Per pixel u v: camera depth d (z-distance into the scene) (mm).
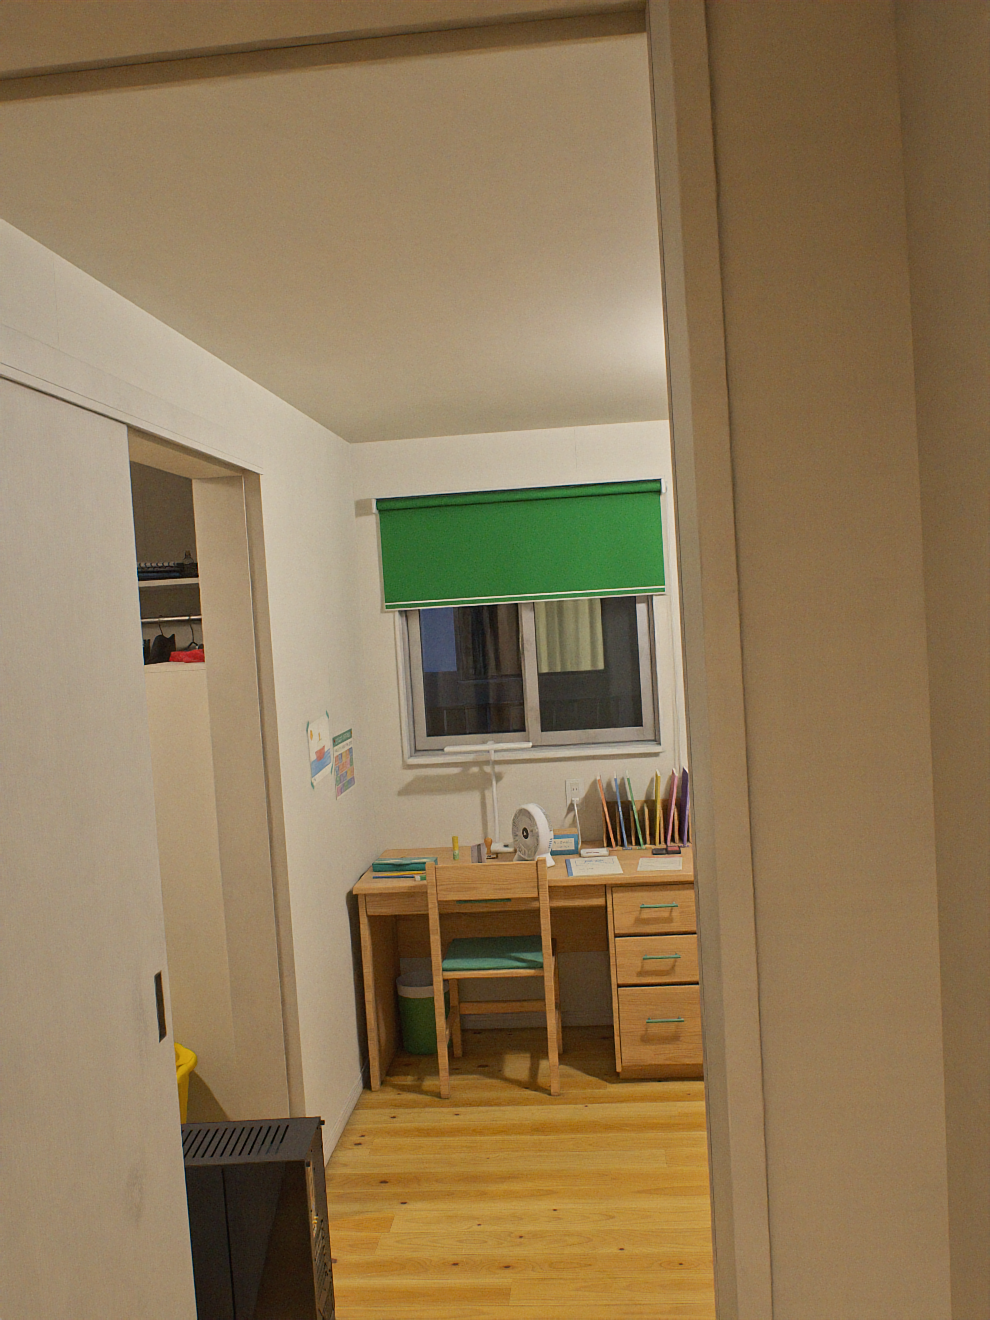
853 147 613
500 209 1926
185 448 2580
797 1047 640
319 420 3863
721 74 616
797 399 622
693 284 615
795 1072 641
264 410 3263
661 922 3827
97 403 2003
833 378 620
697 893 779
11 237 1845
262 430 3231
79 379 1936
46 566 1808
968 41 498
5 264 1821
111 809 1996
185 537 4488
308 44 803
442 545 4389
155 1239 2065
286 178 1731
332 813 3797
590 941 4396
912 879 630
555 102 1525
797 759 632
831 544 624
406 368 3132
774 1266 647
